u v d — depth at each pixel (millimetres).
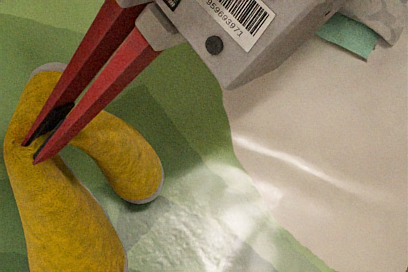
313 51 559
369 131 549
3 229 531
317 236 535
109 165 388
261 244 533
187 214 536
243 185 540
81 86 298
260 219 537
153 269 529
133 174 416
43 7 559
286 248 533
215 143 542
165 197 538
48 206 344
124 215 535
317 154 541
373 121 551
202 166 542
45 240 367
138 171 420
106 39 270
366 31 554
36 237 369
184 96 546
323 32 543
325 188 538
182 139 544
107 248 405
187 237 533
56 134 301
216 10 223
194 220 535
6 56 551
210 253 532
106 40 271
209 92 550
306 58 558
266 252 533
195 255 531
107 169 400
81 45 274
